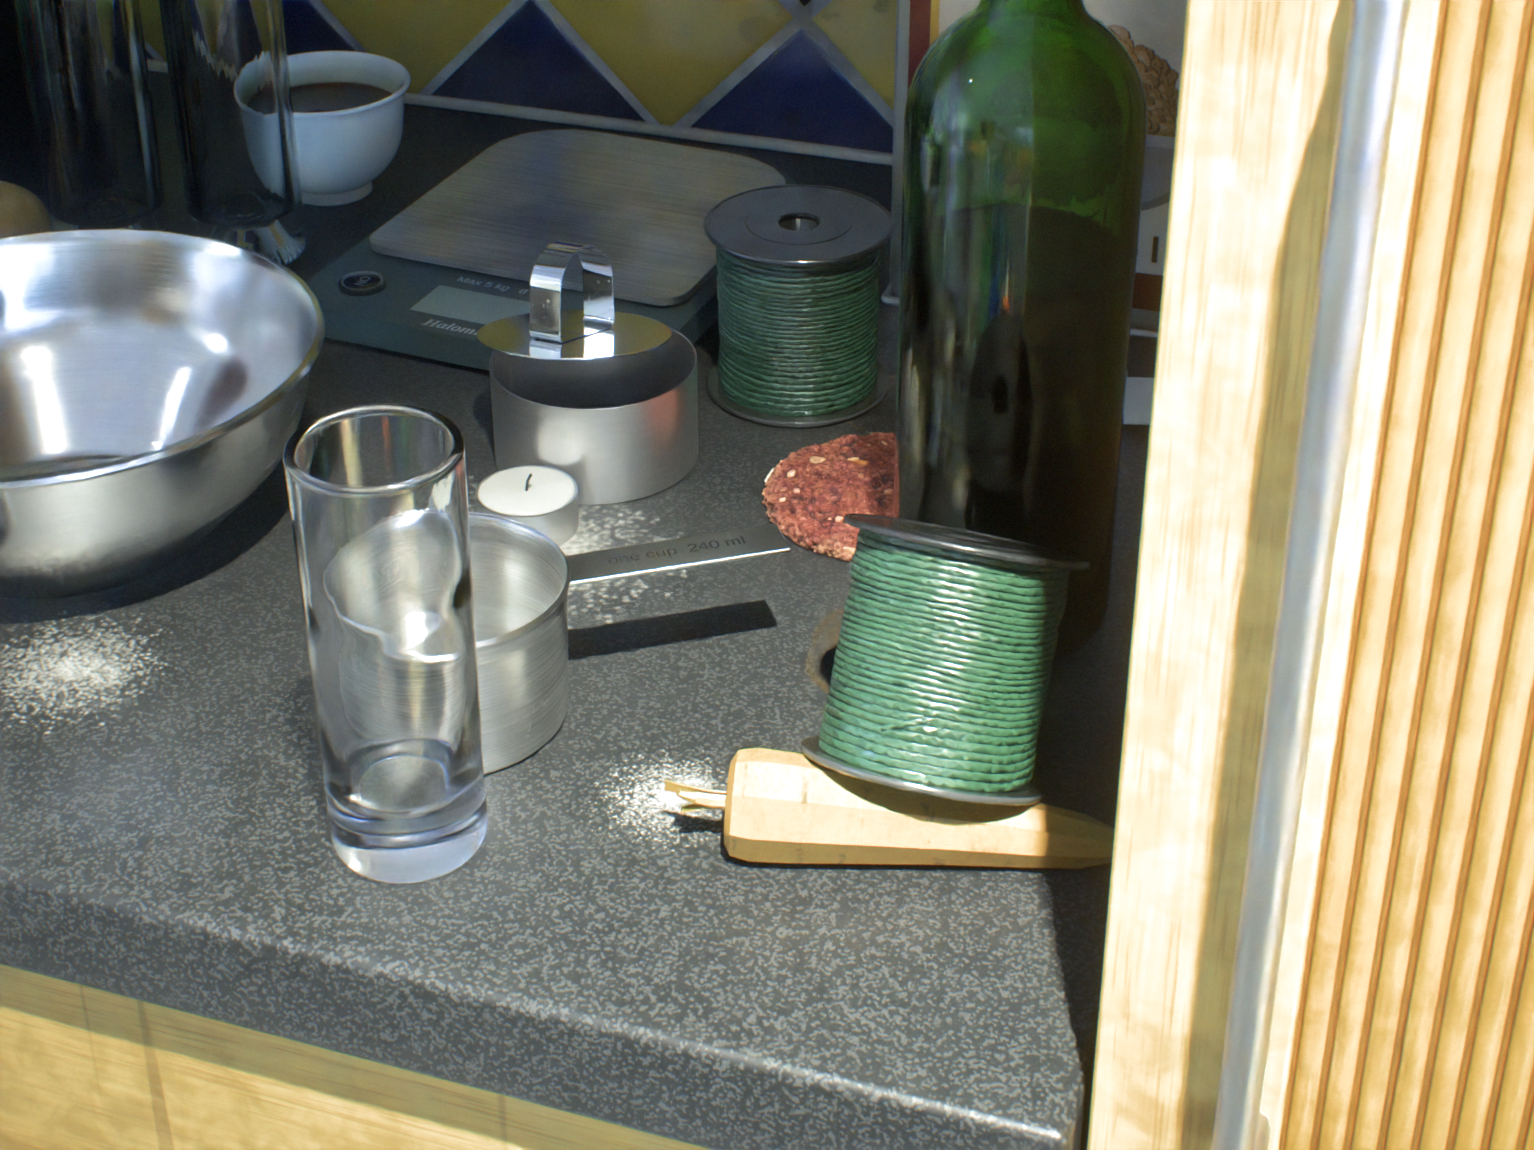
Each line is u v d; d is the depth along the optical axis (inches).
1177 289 20.17
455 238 41.94
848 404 37.94
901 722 27.44
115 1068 29.99
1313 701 20.08
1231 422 20.57
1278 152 19.31
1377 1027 23.26
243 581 33.87
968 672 27.39
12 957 28.90
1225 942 23.19
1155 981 23.71
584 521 35.23
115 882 28.15
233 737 30.63
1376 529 20.79
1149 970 23.67
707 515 35.35
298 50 50.36
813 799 27.72
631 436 35.17
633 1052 26.01
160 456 30.92
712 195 43.50
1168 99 38.20
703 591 33.55
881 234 37.08
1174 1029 23.91
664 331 36.32
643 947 27.08
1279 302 19.91
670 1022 26.02
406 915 27.59
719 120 47.76
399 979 26.77
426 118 49.29
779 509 34.97
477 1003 26.50
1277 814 20.54
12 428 36.71
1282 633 19.74
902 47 39.25
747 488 36.03
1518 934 22.23
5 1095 31.04
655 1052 25.89
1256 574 21.18
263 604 33.35
